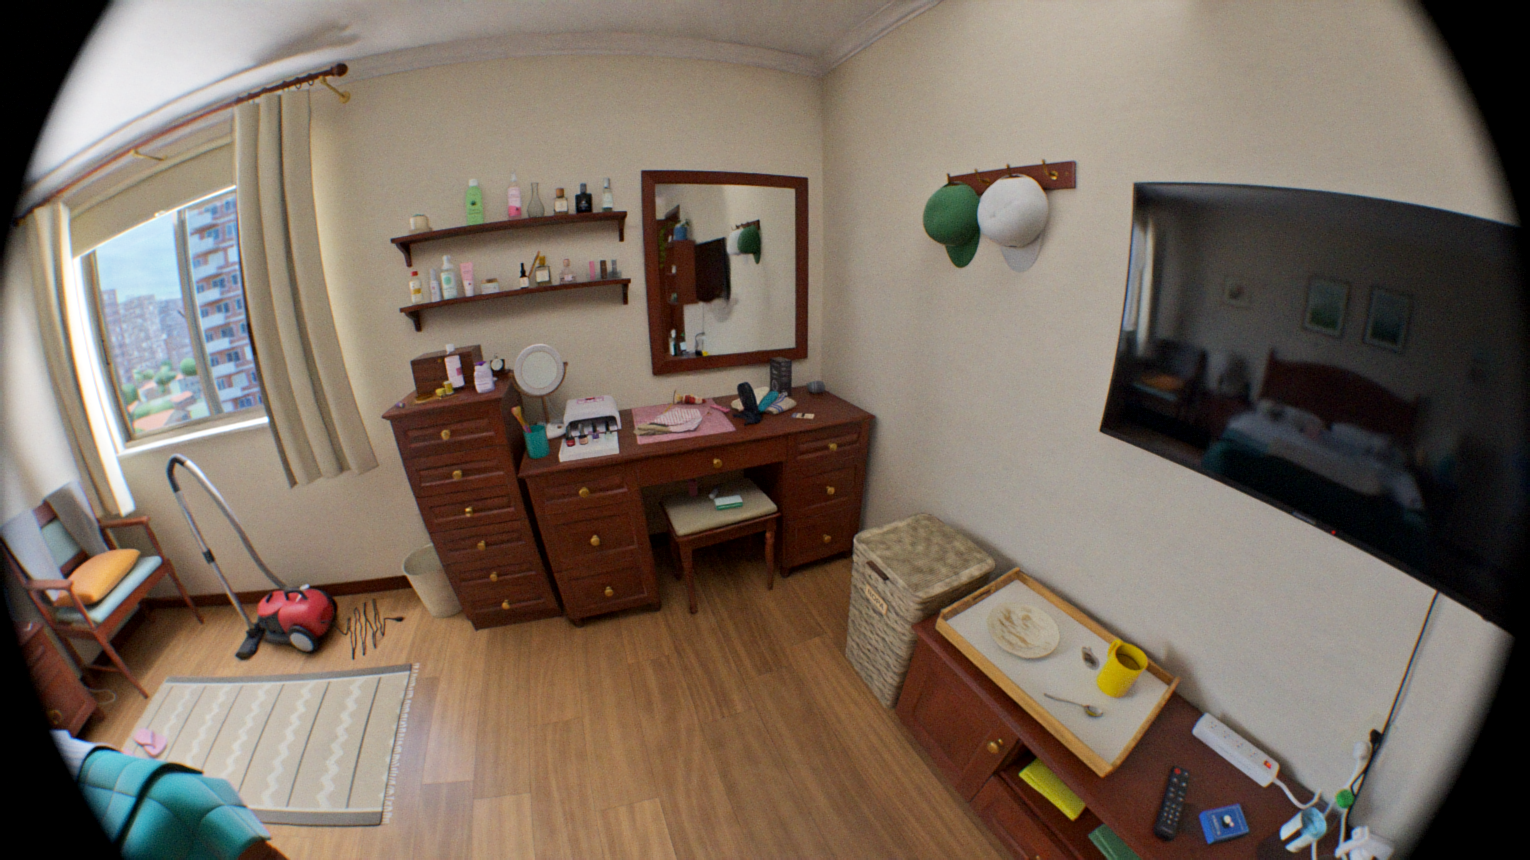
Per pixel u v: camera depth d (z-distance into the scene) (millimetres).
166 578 942
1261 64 319
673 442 1460
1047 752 600
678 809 899
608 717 1176
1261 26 281
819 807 909
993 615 927
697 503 1663
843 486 1780
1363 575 301
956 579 1050
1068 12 621
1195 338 579
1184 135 518
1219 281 513
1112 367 810
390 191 1147
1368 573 293
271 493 1218
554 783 925
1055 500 1003
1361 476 303
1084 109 699
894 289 1513
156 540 818
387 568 1562
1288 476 430
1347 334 311
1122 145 650
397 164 1123
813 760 1054
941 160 1159
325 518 1371
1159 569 723
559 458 1308
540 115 1285
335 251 1119
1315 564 394
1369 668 251
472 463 1266
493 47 1088
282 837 448
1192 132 501
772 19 1213
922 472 1526
